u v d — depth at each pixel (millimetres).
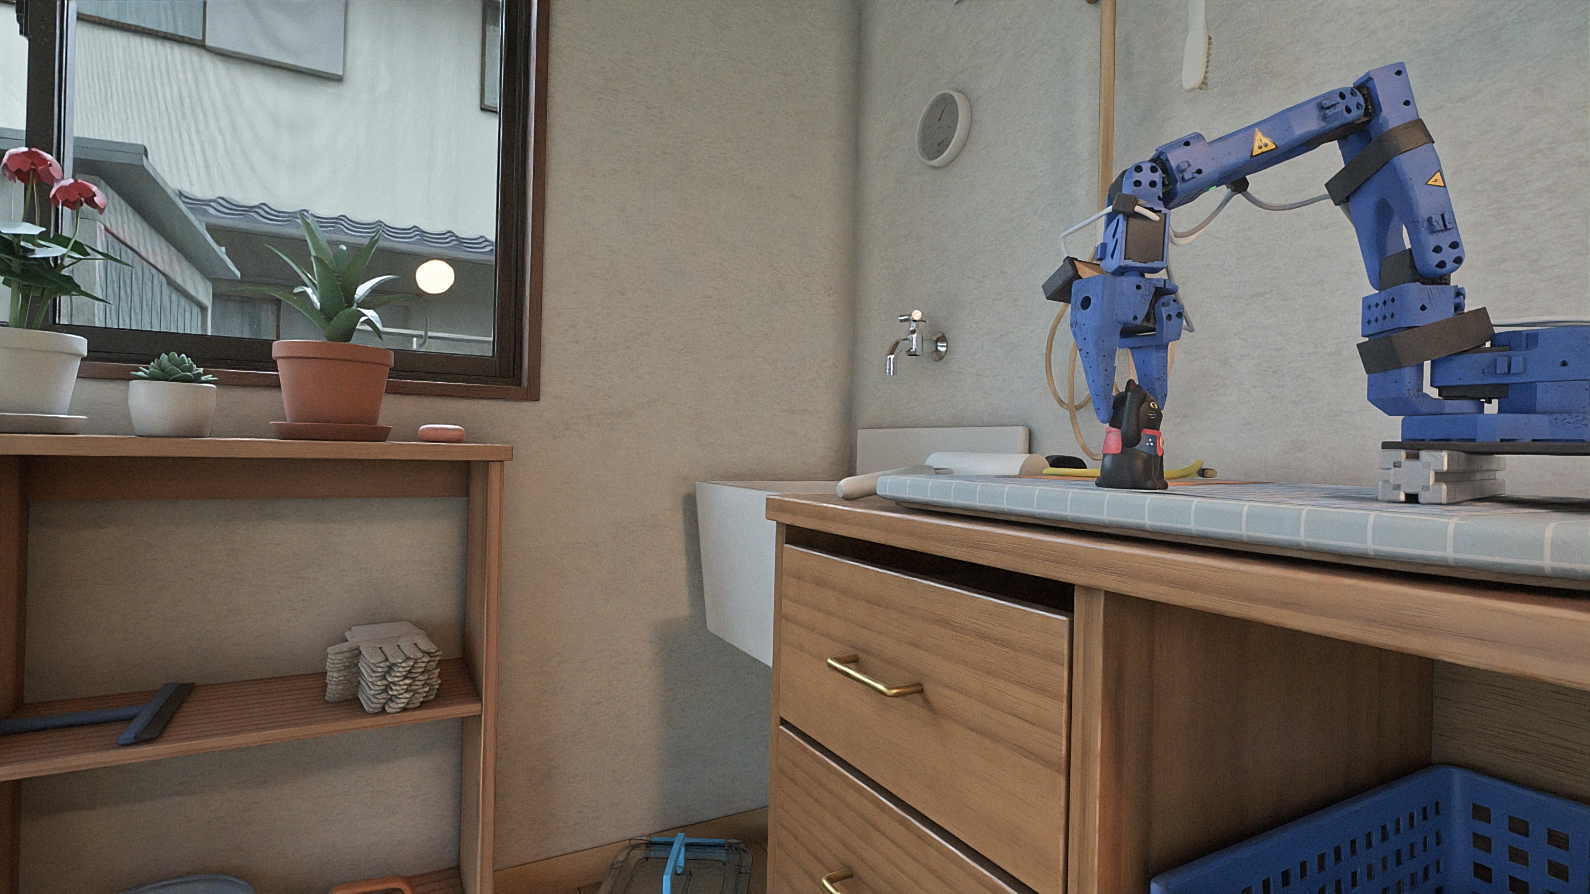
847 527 734
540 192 1322
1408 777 654
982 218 1306
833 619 775
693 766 1482
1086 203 1114
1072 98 1141
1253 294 899
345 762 1193
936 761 630
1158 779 524
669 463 1451
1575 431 435
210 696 1049
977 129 1322
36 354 875
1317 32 843
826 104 1615
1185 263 975
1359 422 799
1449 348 482
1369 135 521
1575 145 659
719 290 1498
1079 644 509
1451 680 716
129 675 1064
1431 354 483
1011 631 560
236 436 1121
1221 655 559
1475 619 316
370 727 985
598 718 1389
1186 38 981
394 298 1061
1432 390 744
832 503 770
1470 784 668
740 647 1234
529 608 1328
